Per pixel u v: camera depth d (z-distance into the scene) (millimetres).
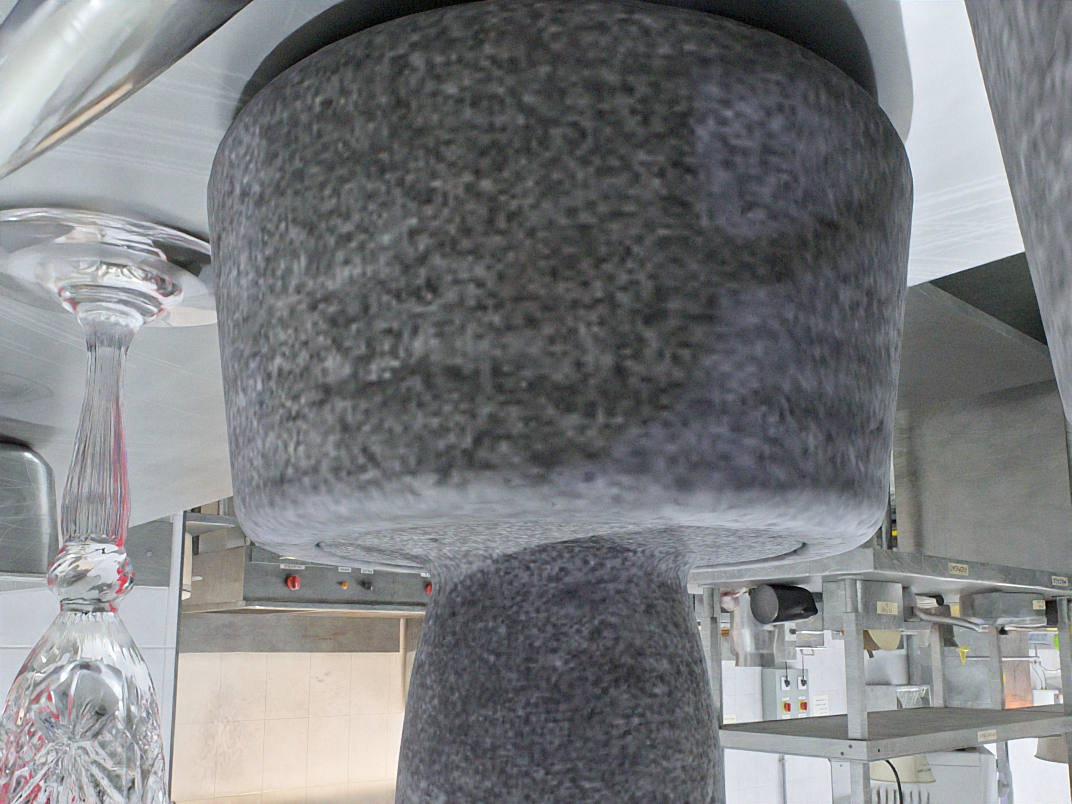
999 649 2905
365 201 131
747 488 131
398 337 129
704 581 2031
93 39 115
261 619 3870
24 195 194
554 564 159
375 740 4218
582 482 125
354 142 132
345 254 133
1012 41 87
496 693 154
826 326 138
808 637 5617
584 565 159
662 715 156
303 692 4013
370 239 131
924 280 239
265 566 3257
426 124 128
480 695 155
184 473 499
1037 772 8851
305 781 3975
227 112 164
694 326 127
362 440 132
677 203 127
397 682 4327
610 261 125
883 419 153
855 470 144
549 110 125
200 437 415
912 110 164
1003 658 6825
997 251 222
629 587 161
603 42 125
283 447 141
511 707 153
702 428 127
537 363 125
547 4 128
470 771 153
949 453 2988
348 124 132
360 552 179
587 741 150
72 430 401
